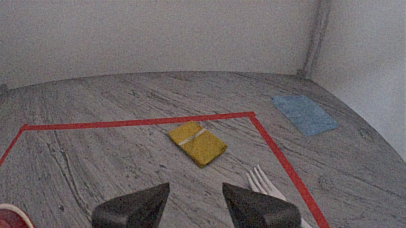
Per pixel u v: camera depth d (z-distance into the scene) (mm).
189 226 149
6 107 265
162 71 537
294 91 499
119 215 55
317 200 171
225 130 299
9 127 207
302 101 418
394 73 240
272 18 495
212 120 323
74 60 427
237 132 296
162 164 221
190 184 198
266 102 409
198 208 169
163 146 252
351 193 167
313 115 357
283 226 52
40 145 201
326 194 177
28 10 254
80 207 140
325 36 524
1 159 135
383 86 293
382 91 299
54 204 128
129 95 382
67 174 173
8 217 54
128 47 459
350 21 376
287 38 553
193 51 519
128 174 198
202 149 236
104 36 417
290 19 505
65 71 436
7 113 245
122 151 232
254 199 78
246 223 86
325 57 550
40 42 342
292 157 246
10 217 56
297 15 498
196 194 186
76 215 129
